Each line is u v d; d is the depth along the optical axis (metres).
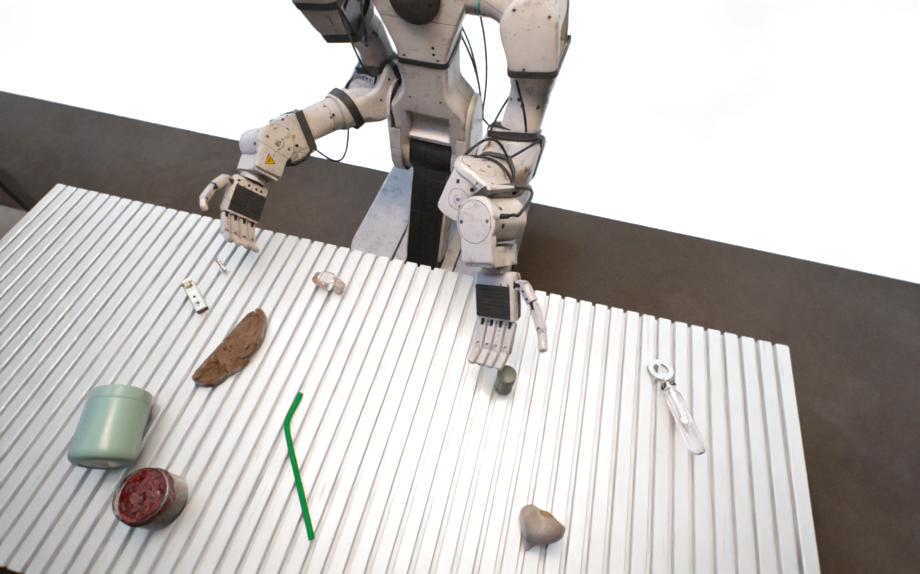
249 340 0.903
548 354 0.901
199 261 1.042
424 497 0.762
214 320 0.946
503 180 0.795
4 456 0.807
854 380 1.631
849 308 1.790
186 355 0.903
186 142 2.337
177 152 2.297
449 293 0.978
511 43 0.842
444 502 0.758
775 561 0.711
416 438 0.814
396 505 0.755
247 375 0.880
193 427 0.839
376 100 1.128
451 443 0.809
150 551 0.721
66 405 0.850
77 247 1.057
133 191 2.152
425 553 0.718
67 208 1.116
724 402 0.859
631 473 0.792
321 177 2.196
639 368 0.890
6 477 0.786
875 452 1.497
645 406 0.843
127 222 1.097
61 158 2.277
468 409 0.842
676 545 0.722
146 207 1.117
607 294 1.831
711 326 1.751
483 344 0.832
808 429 1.538
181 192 2.147
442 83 1.007
